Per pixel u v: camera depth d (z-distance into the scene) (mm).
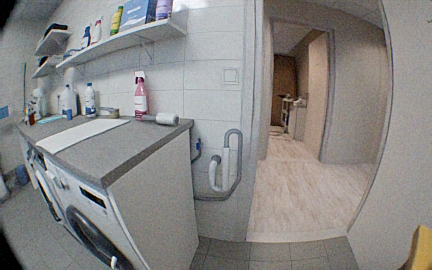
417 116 397
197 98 825
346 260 678
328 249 844
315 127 2657
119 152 399
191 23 727
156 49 789
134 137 532
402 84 507
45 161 390
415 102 407
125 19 613
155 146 500
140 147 448
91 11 764
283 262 825
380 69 1752
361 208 882
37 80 1078
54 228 608
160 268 458
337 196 1486
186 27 736
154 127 672
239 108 805
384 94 1844
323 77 2276
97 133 530
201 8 696
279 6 1858
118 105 918
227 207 970
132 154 396
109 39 587
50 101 1116
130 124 712
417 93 381
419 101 371
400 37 413
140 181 416
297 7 1809
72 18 801
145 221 422
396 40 462
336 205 1342
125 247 378
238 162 815
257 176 2032
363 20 1585
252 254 926
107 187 292
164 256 509
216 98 811
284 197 1590
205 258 884
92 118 848
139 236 377
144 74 742
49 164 376
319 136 2444
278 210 1397
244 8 675
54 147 342
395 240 356
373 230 605
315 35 2734
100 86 910
